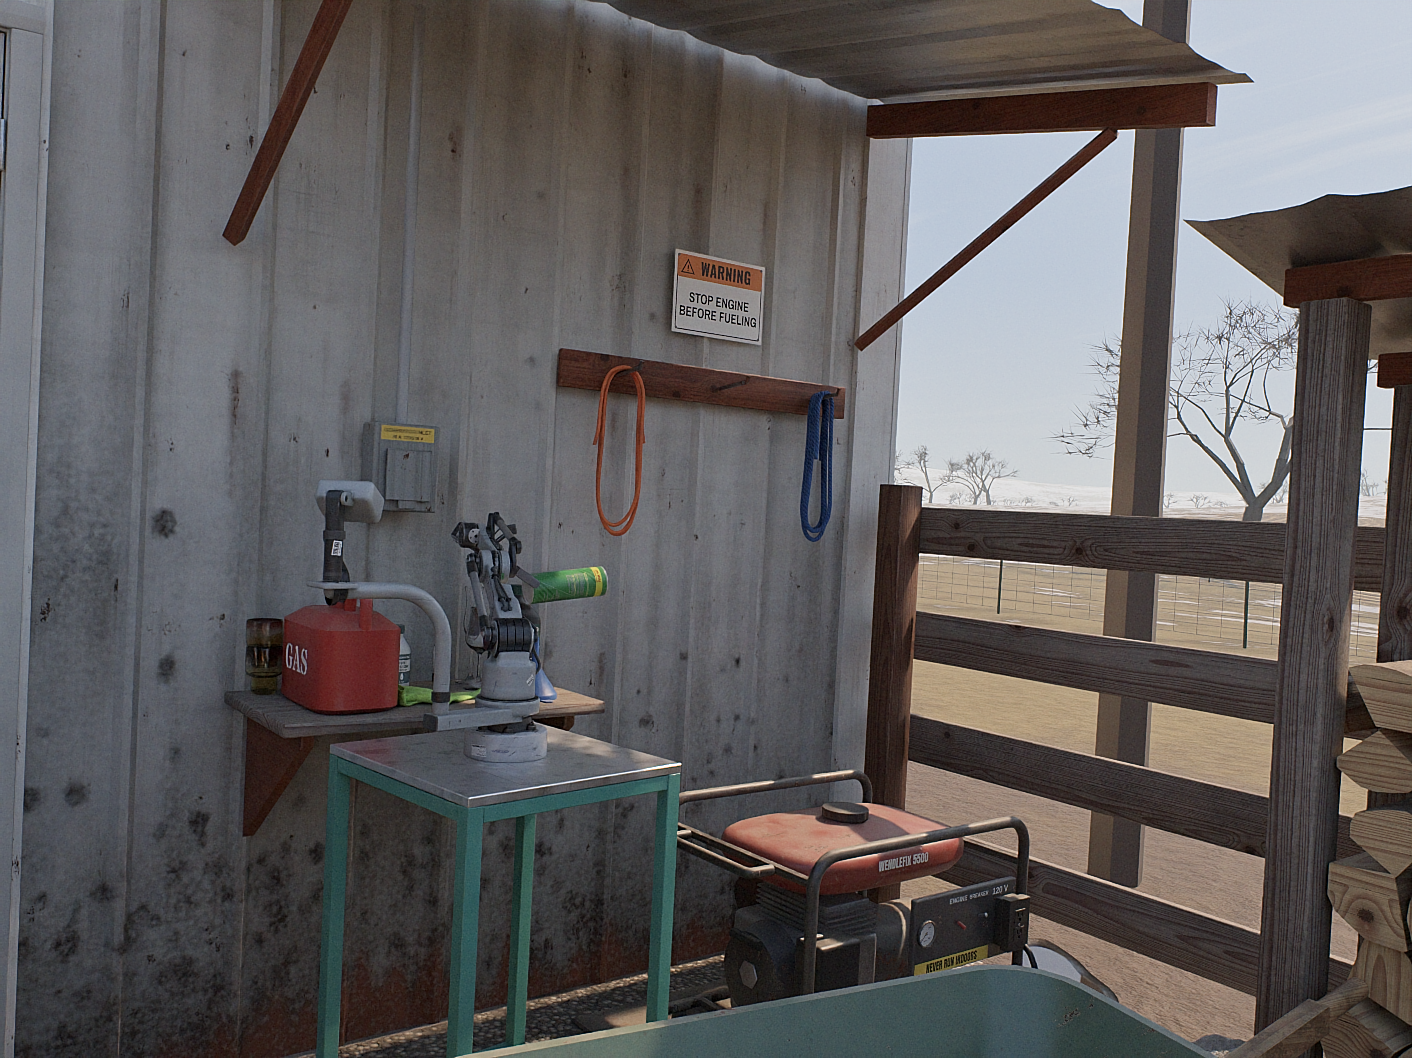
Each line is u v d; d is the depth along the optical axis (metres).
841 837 2.560
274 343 2.432
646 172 2.961
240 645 2.414
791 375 3.290
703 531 3.130
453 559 2.681
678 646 3.099
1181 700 2.711
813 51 2.947
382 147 2.532
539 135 2.777
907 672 3.356
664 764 2.027
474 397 2.710
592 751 2.102
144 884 2.332
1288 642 1.934
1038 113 2.894
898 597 3.318
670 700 3.092
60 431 2.203
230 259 2.371
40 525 2.191
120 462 2.268
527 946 2.343
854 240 3.409
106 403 2.248
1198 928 2.663
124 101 2.240
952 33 2.579
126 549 2.271
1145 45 2.405
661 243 3.002
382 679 2.219
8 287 2.114
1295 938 1.912
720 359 3.136
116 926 2.289
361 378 2.537
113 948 2.288
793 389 3.229
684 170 3.034
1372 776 1.872
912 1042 1.446
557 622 2.873
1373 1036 1.844
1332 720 1.916
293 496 2.471
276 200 2.415
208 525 2.371
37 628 2.197
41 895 2.223
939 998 1.486
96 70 2.209
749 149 3.159
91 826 2.269
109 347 2.246
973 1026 1.490
